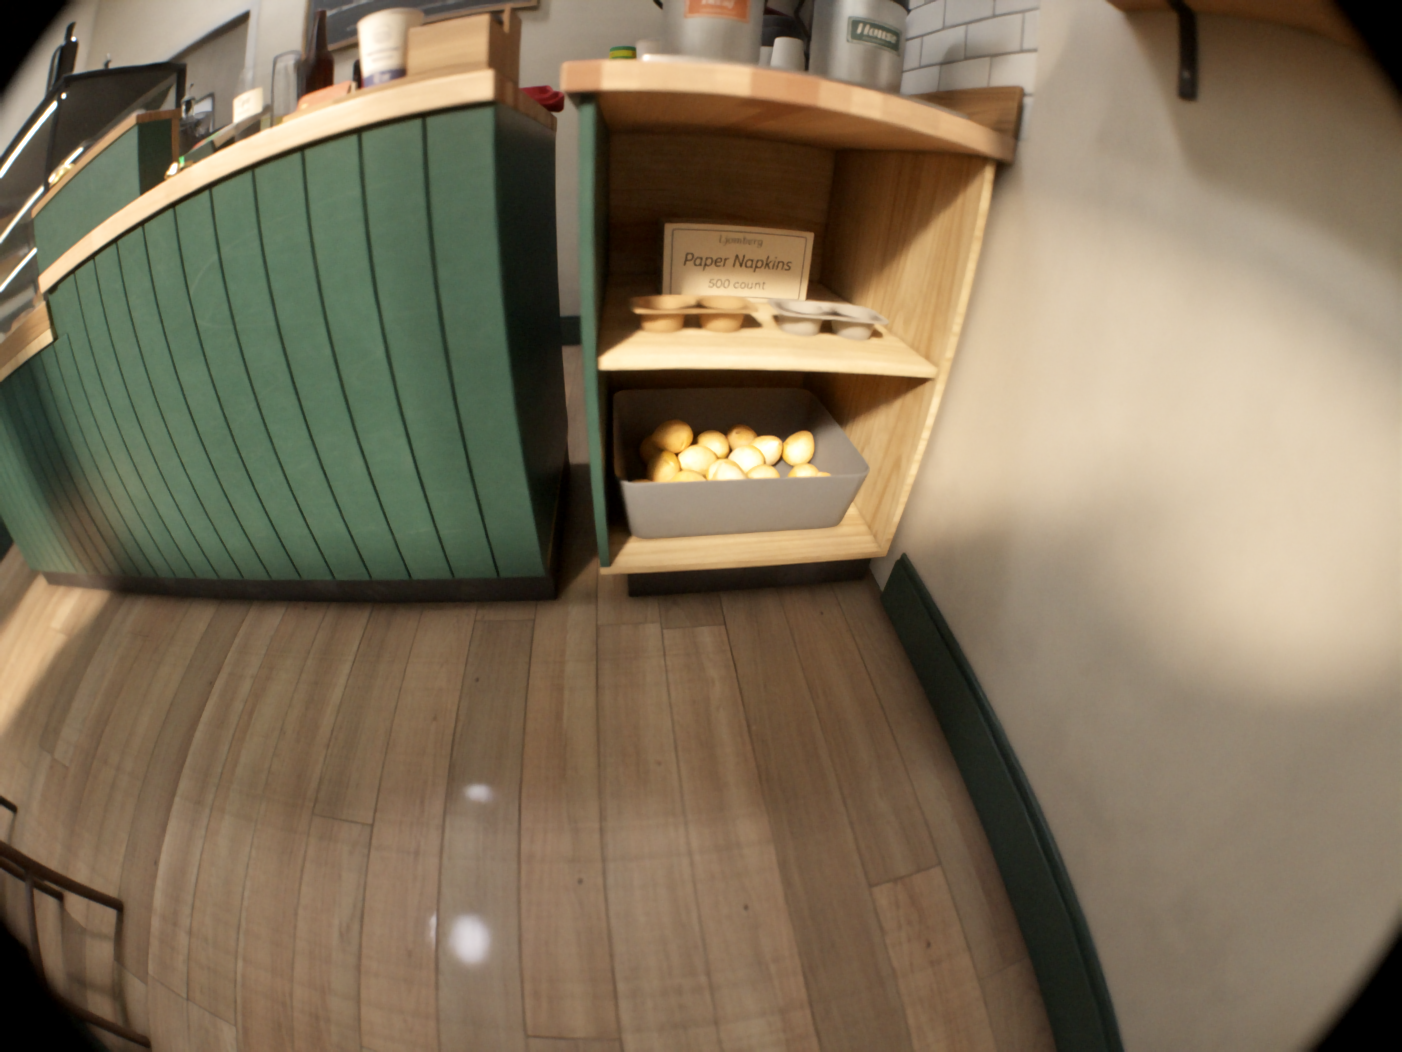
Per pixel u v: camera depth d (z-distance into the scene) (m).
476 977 0.424
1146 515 0.407
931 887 0.562
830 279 1.140
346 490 0.711
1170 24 0.163
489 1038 0.353
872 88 0.468
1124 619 0.435
